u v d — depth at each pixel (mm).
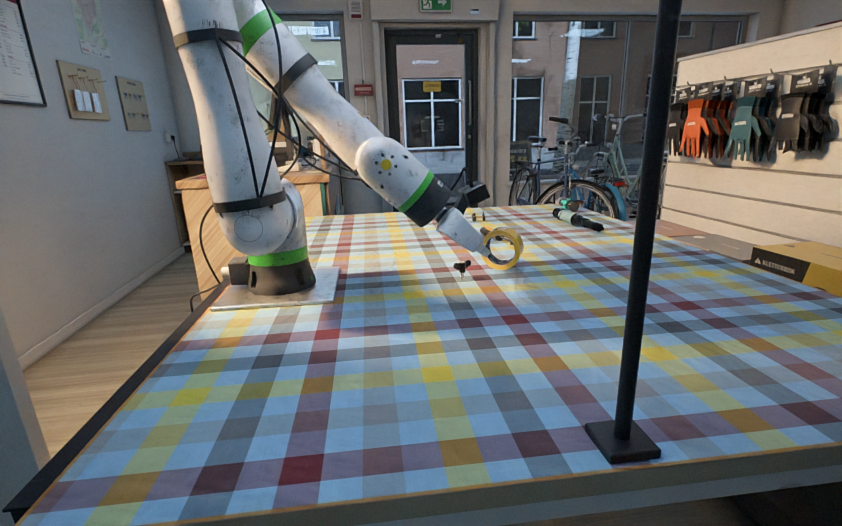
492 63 4940
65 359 2447
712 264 1173
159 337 2680
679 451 511
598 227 1523
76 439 570
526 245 1422
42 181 2612
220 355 771
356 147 979
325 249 1454
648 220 440
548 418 576
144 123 3937
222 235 2087
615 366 694
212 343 816
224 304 977
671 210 2052
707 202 1837
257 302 982
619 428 512
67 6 2981
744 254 1471
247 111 784
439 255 1341
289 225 883
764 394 611
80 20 3115
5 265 2292
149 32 4221
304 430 568
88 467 516
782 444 516
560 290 1023
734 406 588
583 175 5448
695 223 1911
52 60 2785
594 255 1289
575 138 3980
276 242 848
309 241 1569
